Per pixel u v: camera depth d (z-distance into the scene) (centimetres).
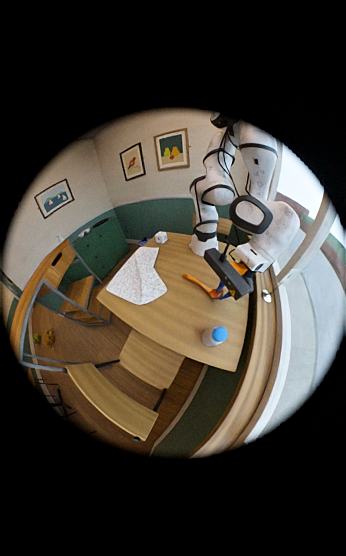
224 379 32.6
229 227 74.8
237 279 16.1
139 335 56.6
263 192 15.2
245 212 15.6
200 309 35.8
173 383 65.6
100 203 117.2
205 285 41.9
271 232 13.7
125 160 63.2
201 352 26.8
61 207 59.8
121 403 15.9
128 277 47.9
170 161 61.0
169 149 47.8
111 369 71.8
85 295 76.3
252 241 18.8
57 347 73.9
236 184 59.8
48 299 80.5
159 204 116.0
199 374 69.2
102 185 98.9
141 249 62.0
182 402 52.3
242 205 15.4
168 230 148.5
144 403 51.1
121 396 19.4
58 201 50.5
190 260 51.9
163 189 95.4
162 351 50.3
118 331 99.4
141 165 69.9
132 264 53.6
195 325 32.4
